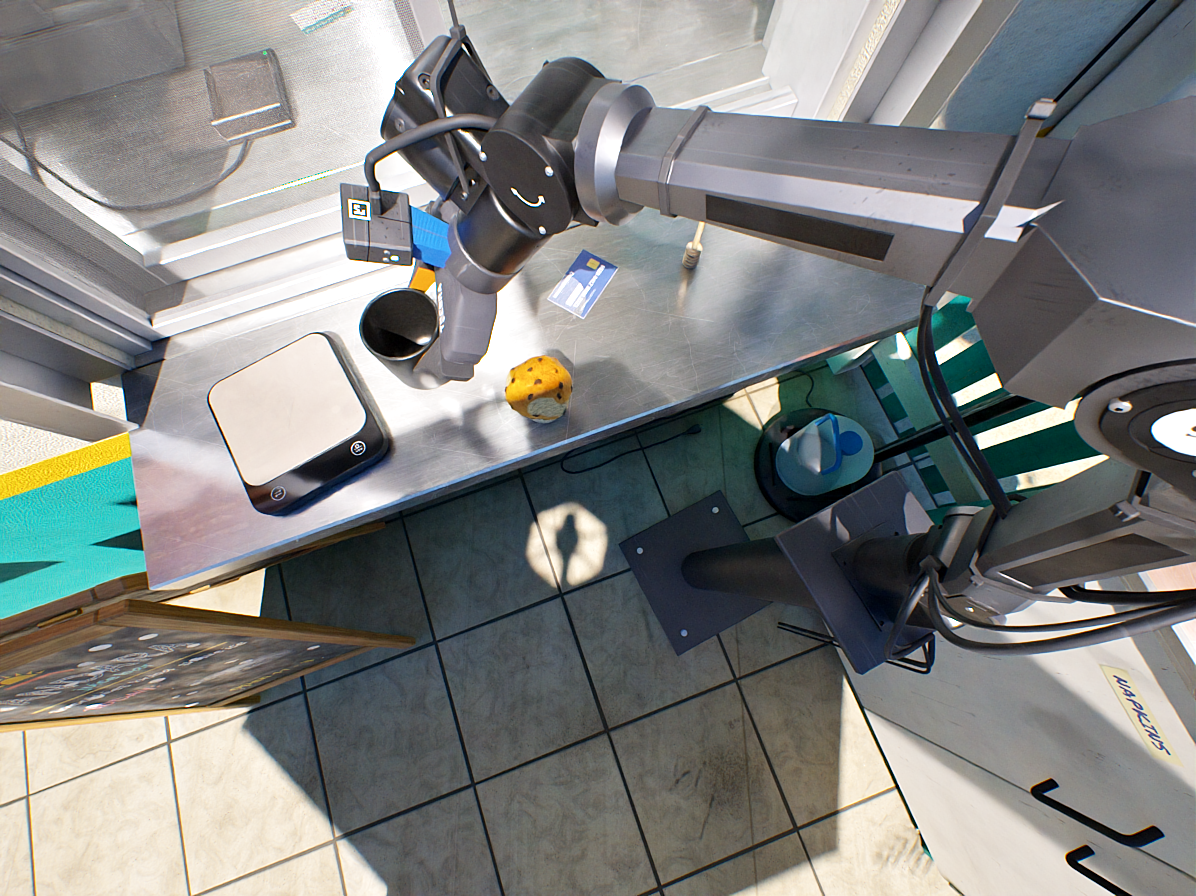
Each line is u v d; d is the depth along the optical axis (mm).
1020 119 709
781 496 1370
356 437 507
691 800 1241
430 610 1366
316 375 522
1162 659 485
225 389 520
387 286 571
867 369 1442
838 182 153
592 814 1236
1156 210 120
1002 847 851
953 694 834
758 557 711
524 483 1452
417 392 536
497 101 244
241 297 541
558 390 463
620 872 1204
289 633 860
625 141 195
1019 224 131
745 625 1341
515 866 1211
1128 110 662
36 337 460
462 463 516
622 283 565
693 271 567
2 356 459
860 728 1274
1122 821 596
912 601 361
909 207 144
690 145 182
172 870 1223
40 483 697
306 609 1372
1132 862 603
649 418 547
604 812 1237
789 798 1237
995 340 153
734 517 1400
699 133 183
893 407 1392
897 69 525
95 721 925
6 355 463
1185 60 598
